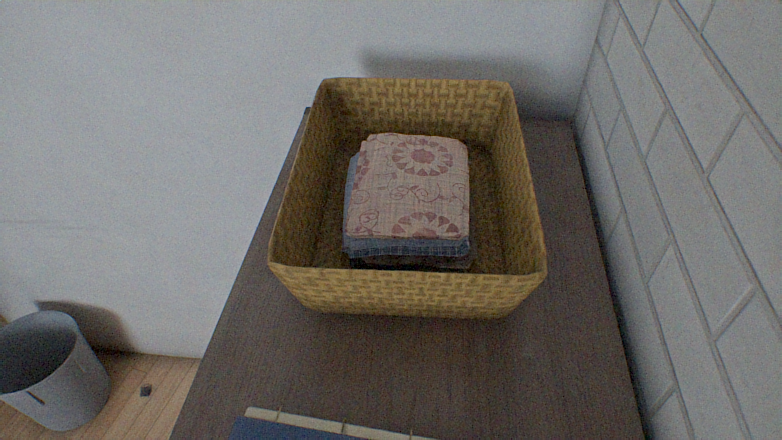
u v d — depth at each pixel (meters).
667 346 0.440
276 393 0.476
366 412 0.462
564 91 0.786
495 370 0.491
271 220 0.637
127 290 1.326
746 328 0.333
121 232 1.155
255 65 0.812
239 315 0.538
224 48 0.796
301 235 0.554
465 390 0.476
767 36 0.333
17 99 0.913
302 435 0.418
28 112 0.932
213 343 0.514
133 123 0.924
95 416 1.433
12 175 1.058
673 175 0.452
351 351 0.506
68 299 1.391
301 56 0.792
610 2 0.665
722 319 0.361
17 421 1.424
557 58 0.749
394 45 0.762
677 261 0.433
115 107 0.902
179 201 1.060
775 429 0.299
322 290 0.487
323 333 0.521
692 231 0.411
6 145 0.998
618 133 0.600
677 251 0.434
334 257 0.588
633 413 0.460
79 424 1.405
